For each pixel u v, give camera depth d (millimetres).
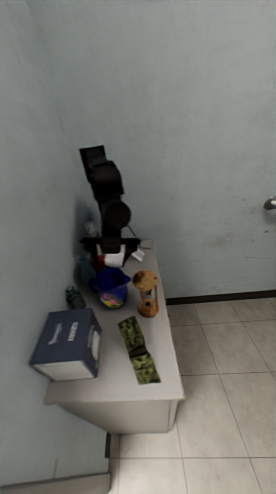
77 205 719
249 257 1071
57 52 536
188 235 967
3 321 296
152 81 577
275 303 1281
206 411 858
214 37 517
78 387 384
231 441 769
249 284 1232
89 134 669
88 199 834
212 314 1275
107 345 452
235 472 701
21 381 322
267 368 968
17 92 402
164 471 726
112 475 736
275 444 746
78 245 682
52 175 529
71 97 601
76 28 506
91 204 850
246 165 740
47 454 371
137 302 551
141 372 386
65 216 591
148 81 577
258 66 555
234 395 893
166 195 822
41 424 363
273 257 1071
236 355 1039
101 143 688
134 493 692
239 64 552
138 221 910
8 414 287
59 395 377
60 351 339
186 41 522
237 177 771
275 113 630
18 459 297
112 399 359
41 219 444
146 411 470
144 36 516
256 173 760
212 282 1218
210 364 1019
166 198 831
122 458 770
